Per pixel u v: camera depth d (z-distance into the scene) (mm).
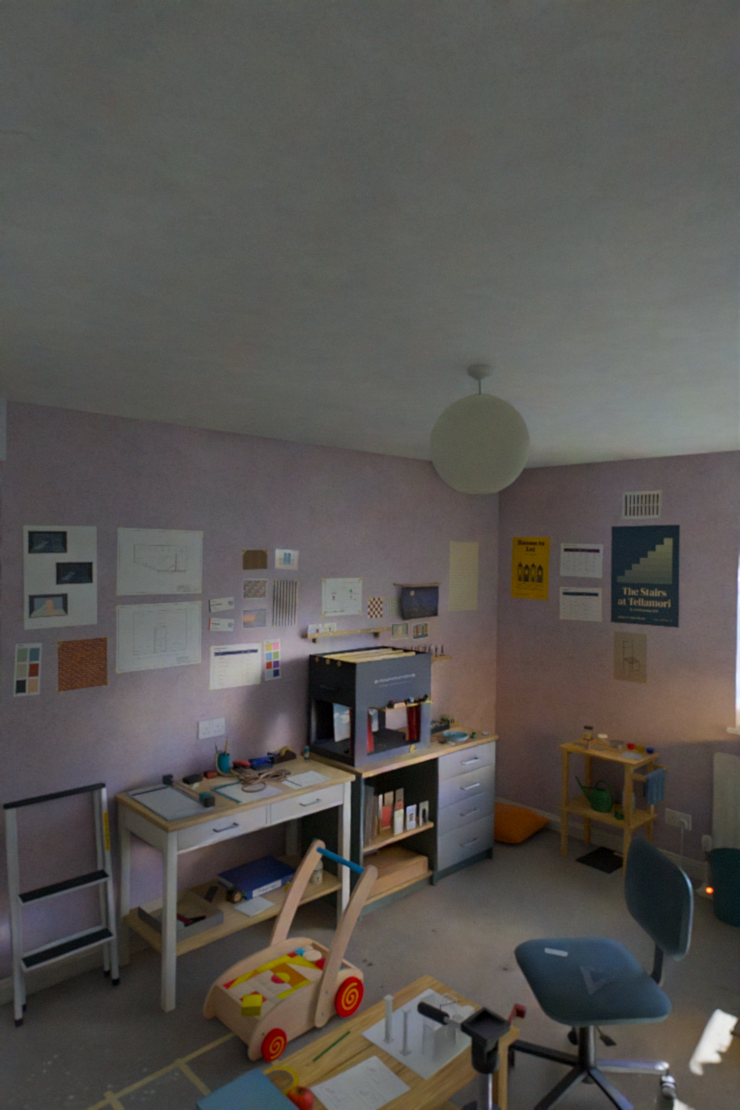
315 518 3892
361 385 2471
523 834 4412
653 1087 2440
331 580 3978
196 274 1485
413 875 3802
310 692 3804
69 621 2989
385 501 4258
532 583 4820
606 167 1049
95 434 3054
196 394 2656
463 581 4772
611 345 1951
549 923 3506
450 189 1120
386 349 2021
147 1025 2718
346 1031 2022
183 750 3368
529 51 808
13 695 2843
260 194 1144
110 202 1178
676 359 2082
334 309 1690
